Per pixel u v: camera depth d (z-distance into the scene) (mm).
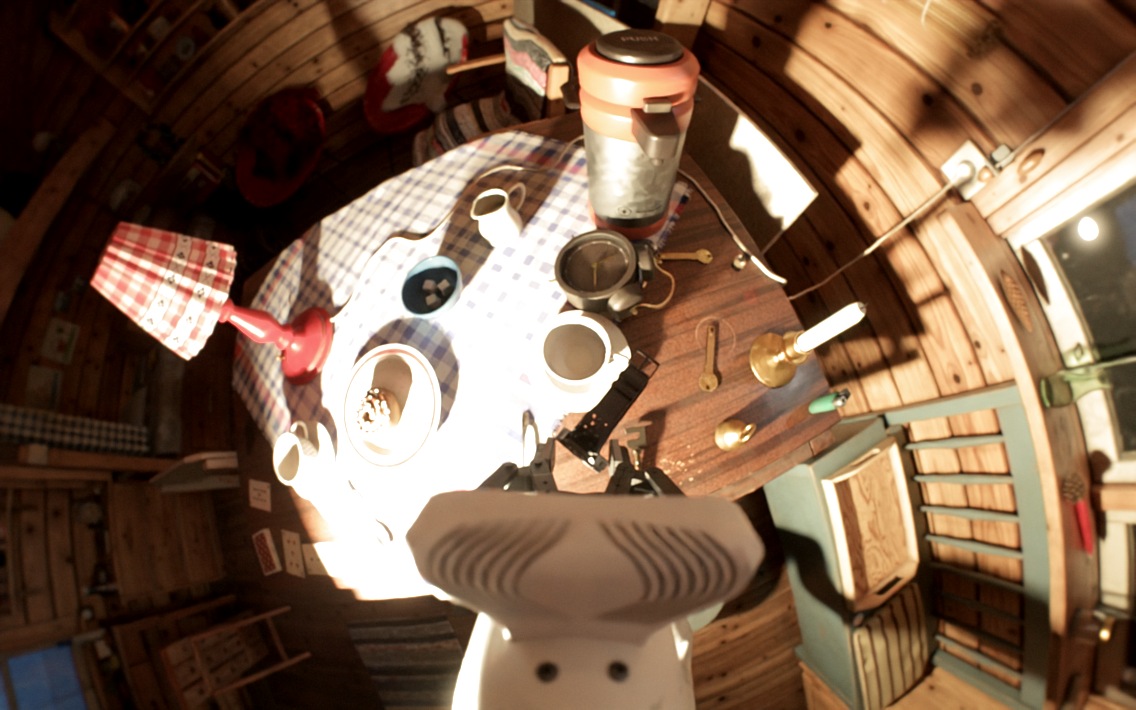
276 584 392
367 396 418
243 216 1412
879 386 683
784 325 424
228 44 627
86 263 624
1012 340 208
